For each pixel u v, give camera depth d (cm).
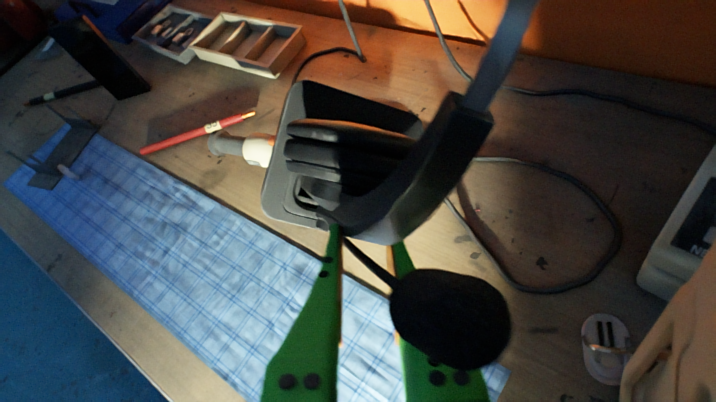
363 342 46.6
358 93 66.5
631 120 50.7
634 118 50.7
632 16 49.7
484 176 52.7
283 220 24.3
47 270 66.9
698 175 35.2
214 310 54.1
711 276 18.0
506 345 8.6
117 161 75.3
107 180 73.5
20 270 203.5
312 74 72.1
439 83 62.6
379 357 45.3
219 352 51.0
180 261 59.8
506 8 10.3
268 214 24.1
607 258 43.2
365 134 17.4
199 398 49.0
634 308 40.8
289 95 23.2
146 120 79.3
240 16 82.1
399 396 42.8
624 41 52.6
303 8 83.6
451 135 11.3
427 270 10.6
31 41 108.2
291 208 24.3
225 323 52.7
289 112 23.3
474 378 11.5
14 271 204.4
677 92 50.8
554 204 48.3
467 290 8.7
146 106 81.6
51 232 71.1
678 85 51.2
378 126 24.5
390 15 71.6
